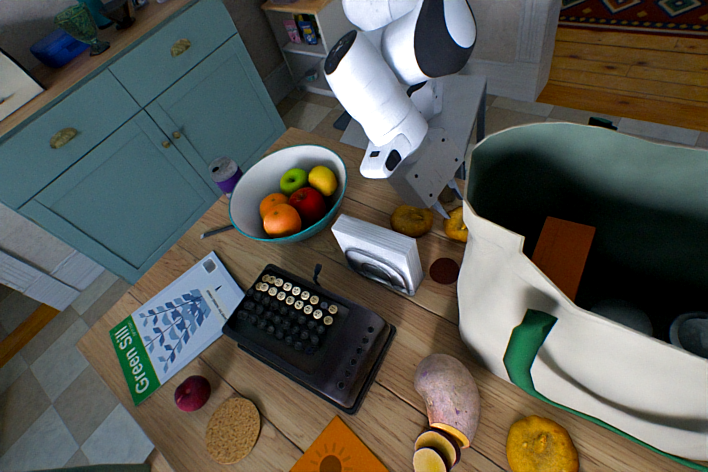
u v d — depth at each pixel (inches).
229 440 23.70
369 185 33.59
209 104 67.99
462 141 40.17
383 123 21.63
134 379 28.02
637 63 75.22
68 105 51.48
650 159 14.29
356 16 35.13
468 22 19.16
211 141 71.11
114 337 30.76
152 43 56.77
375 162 22.54
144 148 61.86
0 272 65.58
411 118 21.86
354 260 27.76
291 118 94.50
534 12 63.39
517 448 19.53
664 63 73.39
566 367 15.27
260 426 23.80
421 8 19.03
